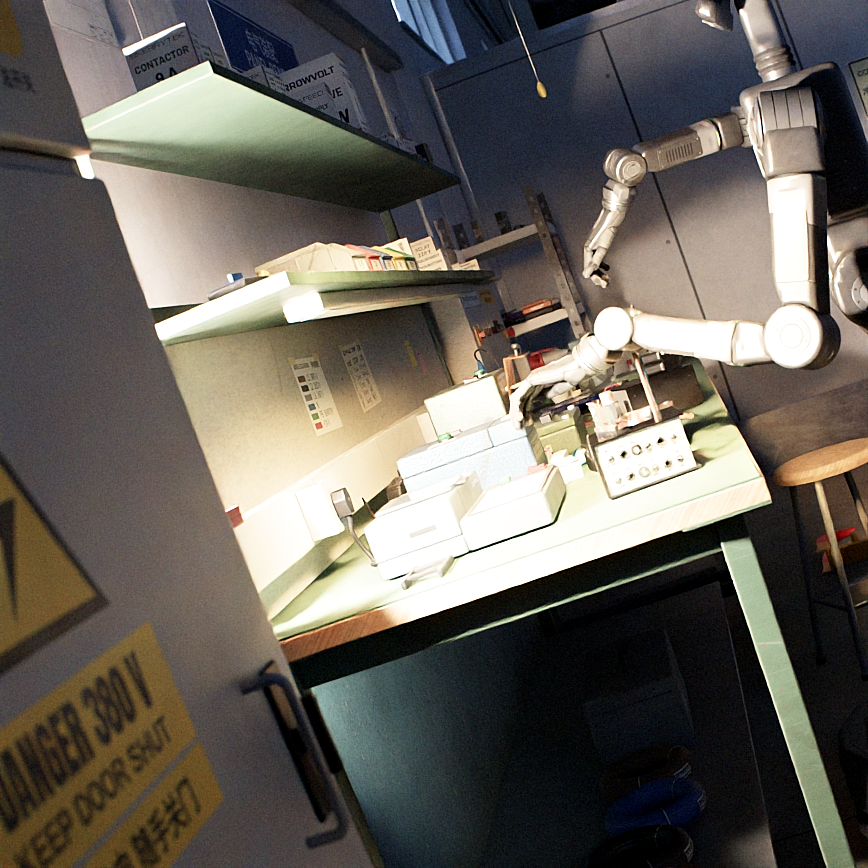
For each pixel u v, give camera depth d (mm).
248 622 1128
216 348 2101
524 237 5044
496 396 2680
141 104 1676
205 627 1035
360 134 2566
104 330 1017
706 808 2461
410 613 1780
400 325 3626
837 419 6647
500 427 2311
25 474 826
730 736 2780
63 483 874
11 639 749
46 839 716
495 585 1763
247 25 3234
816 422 6658
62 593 827
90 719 811
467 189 6535
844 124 2011
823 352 1943
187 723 947
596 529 1749
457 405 2689
